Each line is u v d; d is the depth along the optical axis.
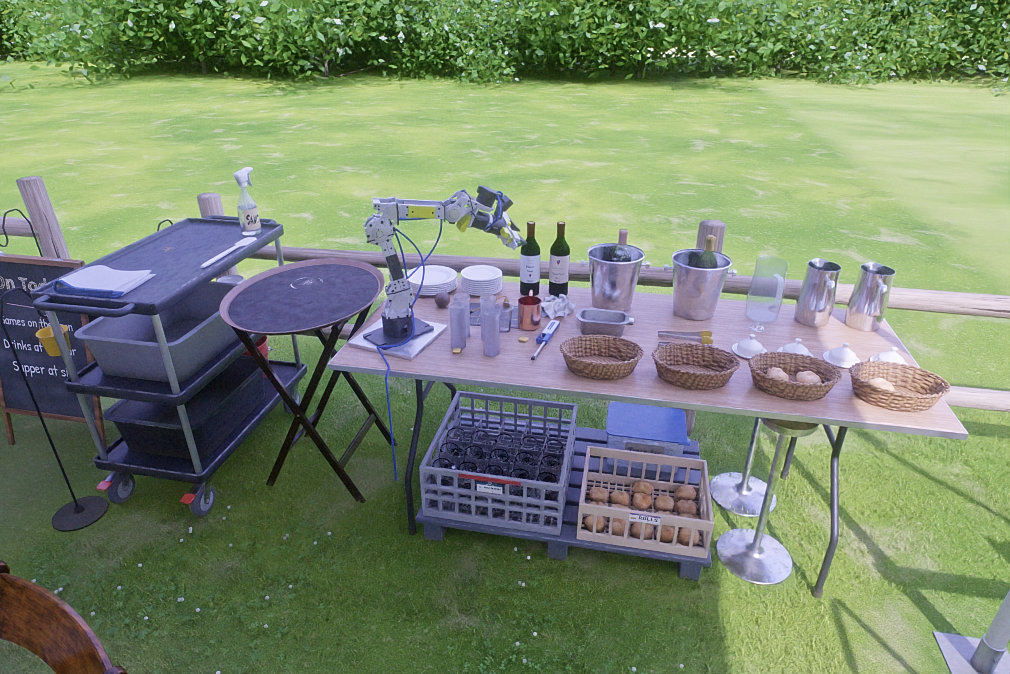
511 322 2.258
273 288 2.414
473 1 16.128
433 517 2.311
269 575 2.183
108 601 2.117
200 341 2.344
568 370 1.971
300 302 2.303
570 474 2.522
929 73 16.197
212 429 2.466
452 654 1.925
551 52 15.011
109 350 2.262
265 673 1.892
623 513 2.123
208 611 2.083
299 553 2.302
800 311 2.242
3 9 19.142
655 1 12.702
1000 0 15.082
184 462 2.443
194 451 2.324
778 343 2.128
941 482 2.647
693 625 2.039
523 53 16.405
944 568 2.246
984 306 2.417
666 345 1.974
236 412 2.619
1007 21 15.253
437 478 2.223
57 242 3.209
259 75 16.458
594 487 2.374
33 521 2.441
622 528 2.195
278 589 2.137
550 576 2.212
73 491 2.590
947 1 15.714
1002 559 2.272
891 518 2.463
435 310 2.350
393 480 2.653
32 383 2.741
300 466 2.730
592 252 2.360
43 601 1.207
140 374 2.300
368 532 2.393
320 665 1.915
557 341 2.138
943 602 2.119
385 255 1.989
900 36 15.333
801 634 2.011
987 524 2.435
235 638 1.994
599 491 2.354
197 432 2.385
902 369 1.871
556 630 2.022
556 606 2.102
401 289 2.054
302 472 2.696
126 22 13.899
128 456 2.475
